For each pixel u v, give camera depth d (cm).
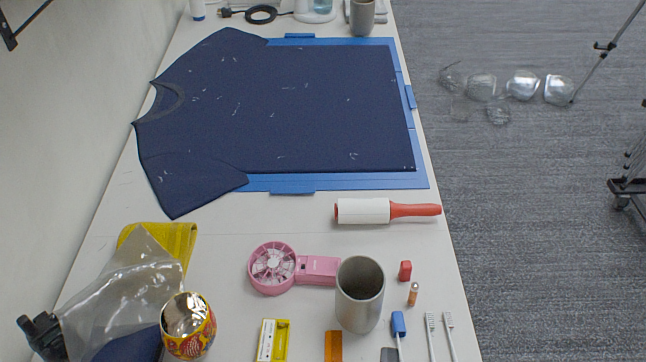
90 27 94.0
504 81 264.6
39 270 76.0
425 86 260.4
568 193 203.1
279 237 87.5
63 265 83.1
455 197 200.9
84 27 91.6
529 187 205.5
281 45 136.9
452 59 281.0
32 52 74.9
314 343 72.9
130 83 113.6
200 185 95.5
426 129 233.6
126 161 101.9
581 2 338.0
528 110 245.4
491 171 212.5
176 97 118.3
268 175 98.7
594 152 222.2
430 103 249.1
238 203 93.5
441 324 75.3
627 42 297.2
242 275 81.6
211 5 156.1
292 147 104.4
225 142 105.4
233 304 77.6
